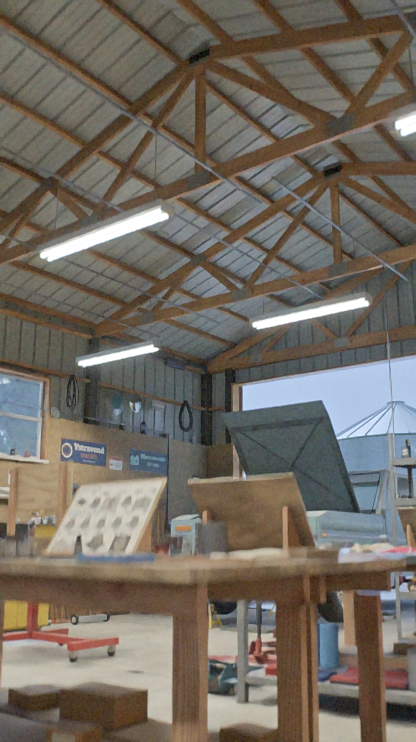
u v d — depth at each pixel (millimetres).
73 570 1868
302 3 5084
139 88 6261
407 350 9543
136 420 10140
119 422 9852
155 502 2434
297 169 7828
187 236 8442
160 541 9962
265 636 7037
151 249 8527
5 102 5910
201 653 1710
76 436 8993
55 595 1992
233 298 8210
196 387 11377
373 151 7359
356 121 4769
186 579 1635
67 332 9260
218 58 5722
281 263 9349
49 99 6113
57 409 8897
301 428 8474
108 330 9426
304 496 8859
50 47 5620
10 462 8122
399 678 3767
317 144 4952
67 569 1883
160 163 7197
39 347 8899
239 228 8361
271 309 10660
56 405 8982
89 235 4962
